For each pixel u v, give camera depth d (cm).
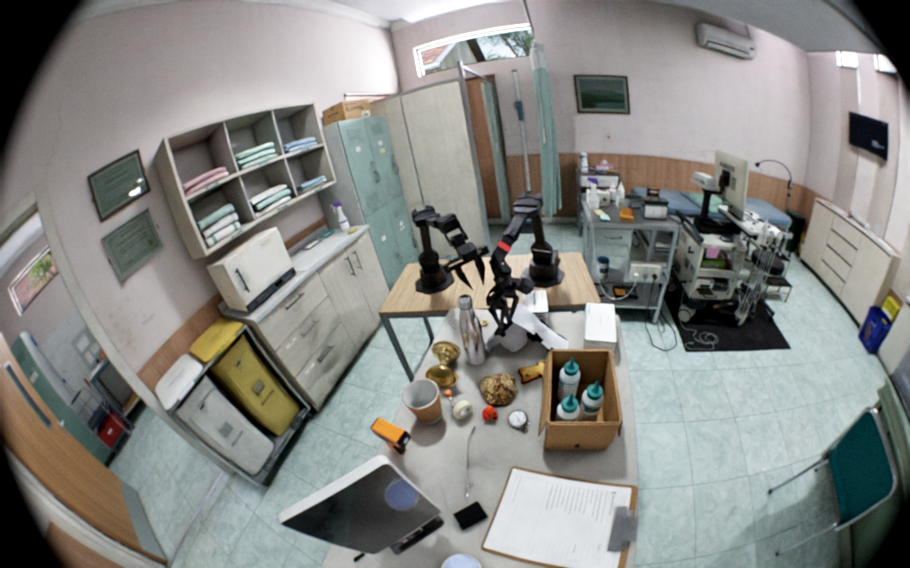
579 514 46.1
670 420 121.8
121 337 65.8
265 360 149.0
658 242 226.8
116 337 62.6
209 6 56.1
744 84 157.9
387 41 259.2
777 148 179.1
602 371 71.2
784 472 61.2
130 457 108.4
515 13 215.7
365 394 180.7
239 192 123.1
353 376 196.6
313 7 138.4
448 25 242.8
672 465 100.6
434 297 131.4
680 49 175.2
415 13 191.6
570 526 44.3
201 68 79.8
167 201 89.5
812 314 129.0
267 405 132.8
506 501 52.6
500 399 75.5
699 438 105.9
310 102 151.4
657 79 213.6
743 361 131.7
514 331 87.0
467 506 52.3
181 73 68.0
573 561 37.3
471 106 307.5
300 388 153.1
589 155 303.6
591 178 163.6
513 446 64.9
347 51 202.8
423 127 222.8
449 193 256.7
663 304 201.0
